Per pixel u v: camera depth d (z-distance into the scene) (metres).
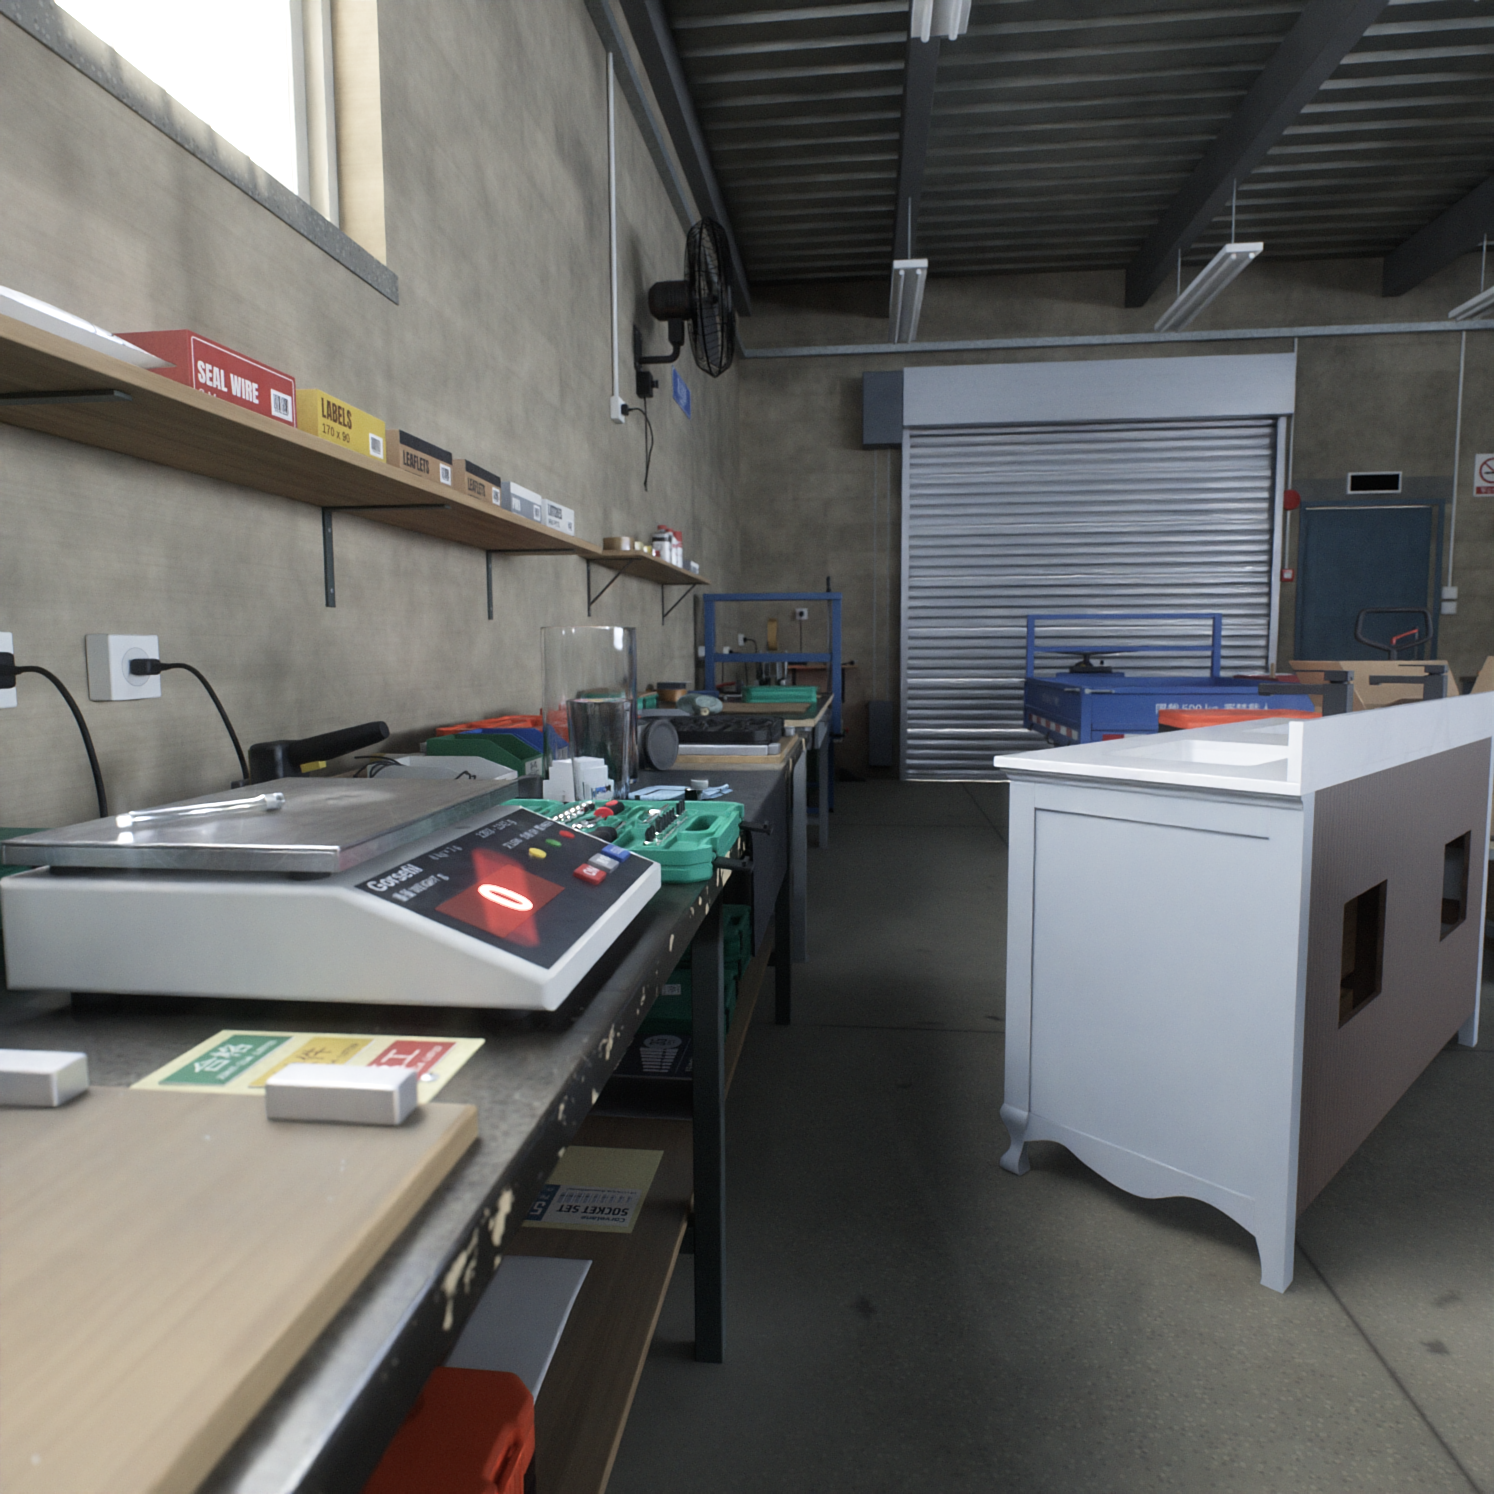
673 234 4.845
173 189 1.347
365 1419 0.281
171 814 0.626
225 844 0.561
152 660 1.231
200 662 1.407
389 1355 0.296
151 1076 0.488
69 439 1.169
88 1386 0.264
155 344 1.102
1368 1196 1.768
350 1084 0.408
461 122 2.304
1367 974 1.999
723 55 4.462
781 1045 2.456
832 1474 1.177
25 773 1.114
